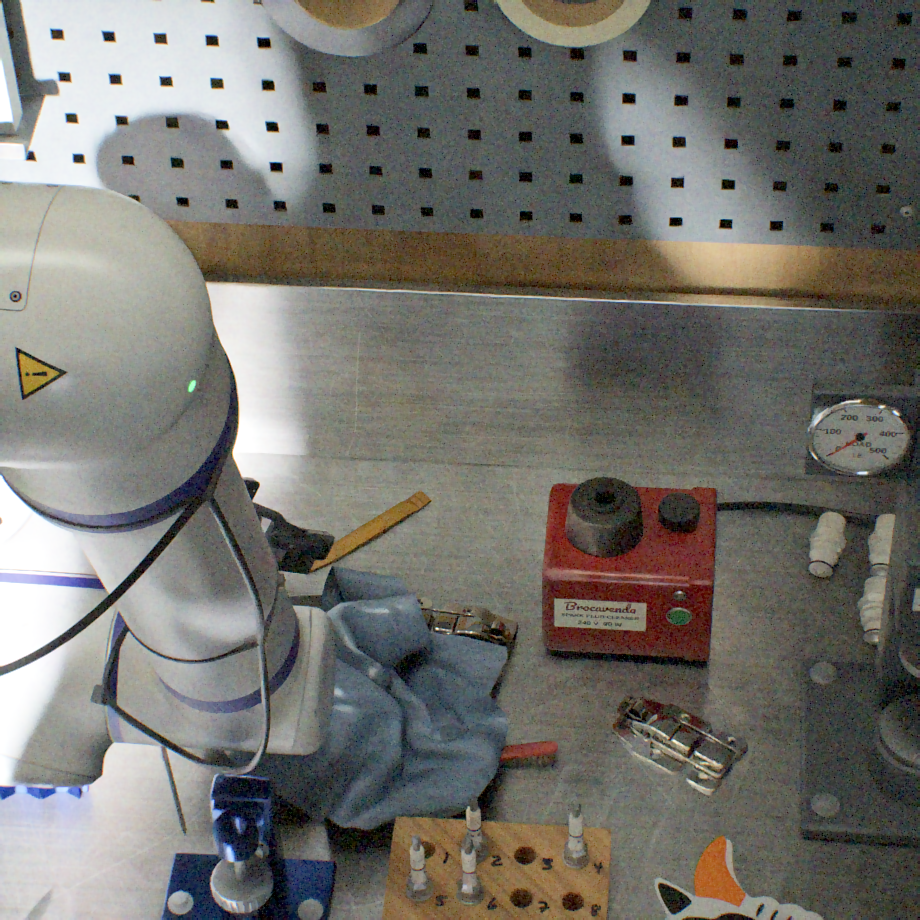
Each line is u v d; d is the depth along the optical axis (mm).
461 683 1952
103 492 1254
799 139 1896
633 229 1971
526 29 1760
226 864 1832
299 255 2047
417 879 1802
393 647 1947
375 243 2031
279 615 1596
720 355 2052
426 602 2054
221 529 1337
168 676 1615
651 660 2012
